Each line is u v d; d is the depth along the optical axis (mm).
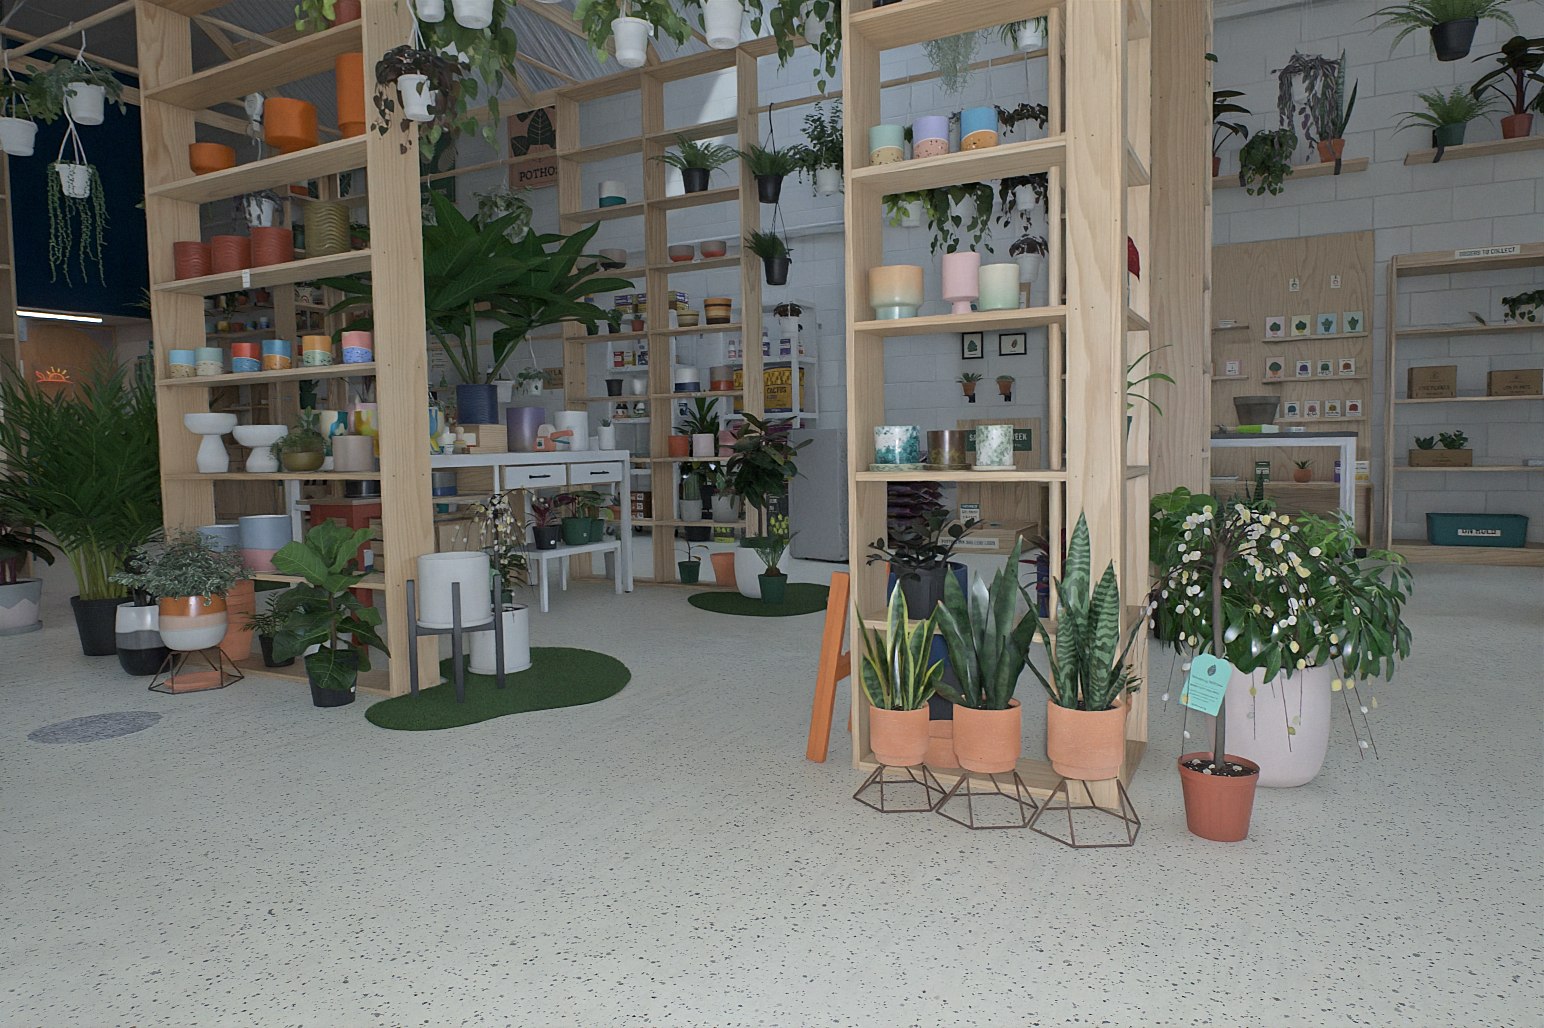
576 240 4933
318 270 3213
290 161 3151
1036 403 7072
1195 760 1919
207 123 5875
